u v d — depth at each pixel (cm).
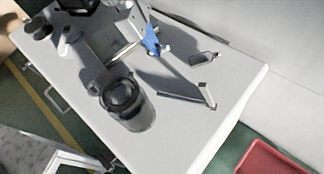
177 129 49.3
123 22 40.8
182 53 61.4
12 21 167.6
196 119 49.7
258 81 52.7
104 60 59.3
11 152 66.0
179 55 61.2
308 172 85.3
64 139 121.2
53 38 77.5
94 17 79.4
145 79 59.0
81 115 57.2
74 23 79.9
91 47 63.3
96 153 112.9
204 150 45.7
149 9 49.7
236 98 50.5
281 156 91.2
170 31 67.3
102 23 76.5
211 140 46.6
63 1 76.2
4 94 150.8
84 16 80.8
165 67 59.9
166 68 59.6
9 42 170.4
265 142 99.1
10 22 166.5
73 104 59.5
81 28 77.4
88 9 77.2
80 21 79.8
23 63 77.1
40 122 131.2
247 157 96.9
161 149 47.5
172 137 48.5
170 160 45.8
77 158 74.0
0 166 63.0
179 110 51.8
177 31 66.7
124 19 40.2
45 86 147.0
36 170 61.0
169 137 48.6
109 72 61.0
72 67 67.4
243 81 52.6
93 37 65.6
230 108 49.5
